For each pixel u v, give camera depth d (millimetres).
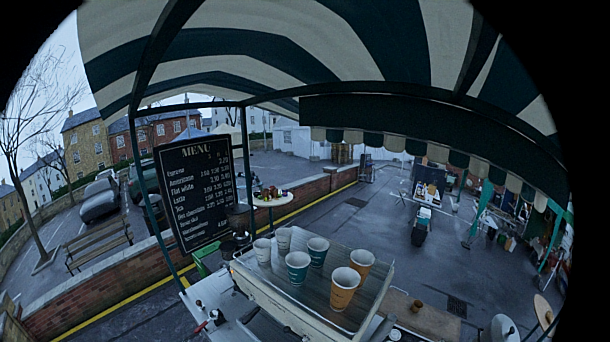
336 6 162
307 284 667
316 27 279
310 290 639
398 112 528
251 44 377
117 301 2000
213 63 477
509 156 229
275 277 707
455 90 257
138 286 2263
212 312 1030
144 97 543
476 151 350
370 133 1364
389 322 718
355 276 526
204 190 1131
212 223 1260
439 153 996
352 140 1516
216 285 1314
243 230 1238
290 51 436
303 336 571
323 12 195
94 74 140
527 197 405
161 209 3135
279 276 712
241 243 1268
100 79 175
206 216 1206
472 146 357
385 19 167
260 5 164
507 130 194
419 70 319
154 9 80
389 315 748
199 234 1208
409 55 270
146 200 845
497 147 265
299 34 327
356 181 6965
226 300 1196
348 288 472
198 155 1014
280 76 666
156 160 834
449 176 6277
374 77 499
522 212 3195
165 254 1027
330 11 187
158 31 117
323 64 500
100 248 2536
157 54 184
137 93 341
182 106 801
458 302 1714
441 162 1014
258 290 683
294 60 501
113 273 1903
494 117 213
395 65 358
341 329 452
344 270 548
